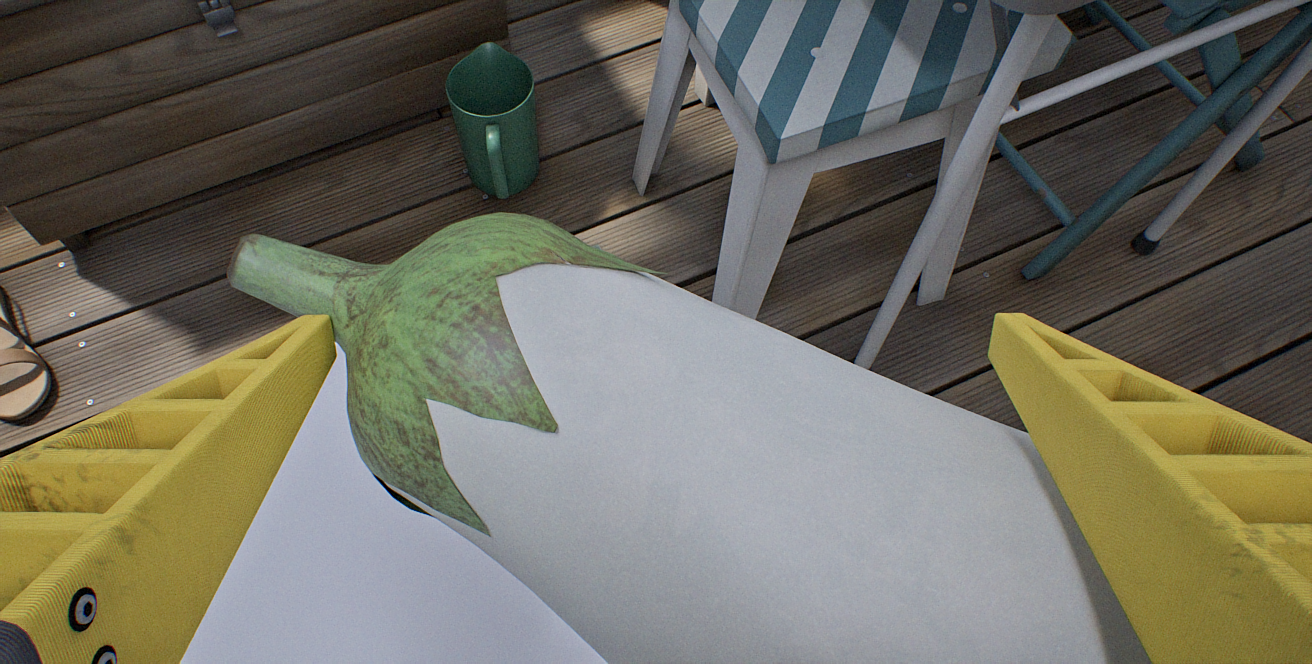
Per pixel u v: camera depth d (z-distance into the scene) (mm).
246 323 1319
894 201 1410
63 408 1259
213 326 1317
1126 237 1373
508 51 1400
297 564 364
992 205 1404
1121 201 1220
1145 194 1410
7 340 1292
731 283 1139
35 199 1251
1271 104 1090
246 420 114
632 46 1565
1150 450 97
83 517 88
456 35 1332
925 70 909
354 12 1226
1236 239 1370
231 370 123
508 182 1383
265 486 119
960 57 917
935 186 1422
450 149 1464
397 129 1485
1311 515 95
